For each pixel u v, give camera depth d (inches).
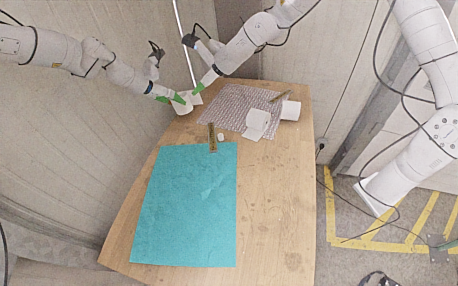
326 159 58.93
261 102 28.50
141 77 16.19
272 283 14.47
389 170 14.56
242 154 22.45
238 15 24.16
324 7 22.49
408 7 6.54
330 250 46.13
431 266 39.77
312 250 15.86
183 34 31.11
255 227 17.32
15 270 8.99
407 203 52.21
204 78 18.77
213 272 15.11
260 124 22.50
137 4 17.86
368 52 27.03
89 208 19.26
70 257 12.39
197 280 14.72
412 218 49.11
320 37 27.43
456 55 6.29
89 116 17.25
